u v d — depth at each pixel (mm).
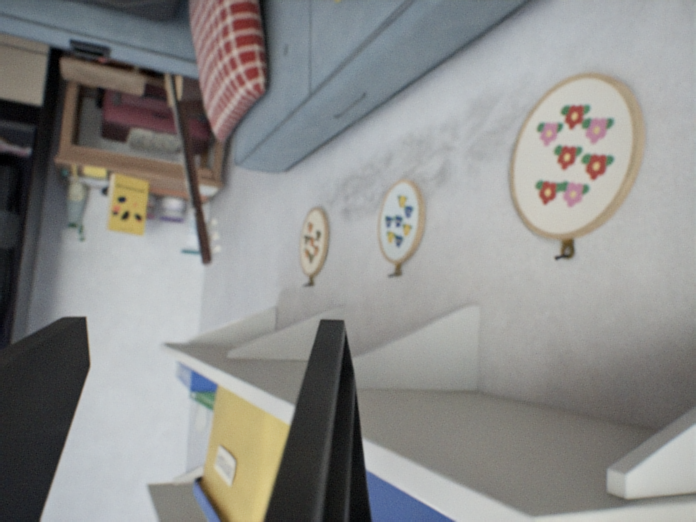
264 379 745
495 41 825
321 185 1416
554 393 651
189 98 1758
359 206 1195
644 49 590
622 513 267
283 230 1664
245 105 1252
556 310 661
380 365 714
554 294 667
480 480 302
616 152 590
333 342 94
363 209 1175
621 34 619
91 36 1411
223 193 2543
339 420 89
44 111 2087
